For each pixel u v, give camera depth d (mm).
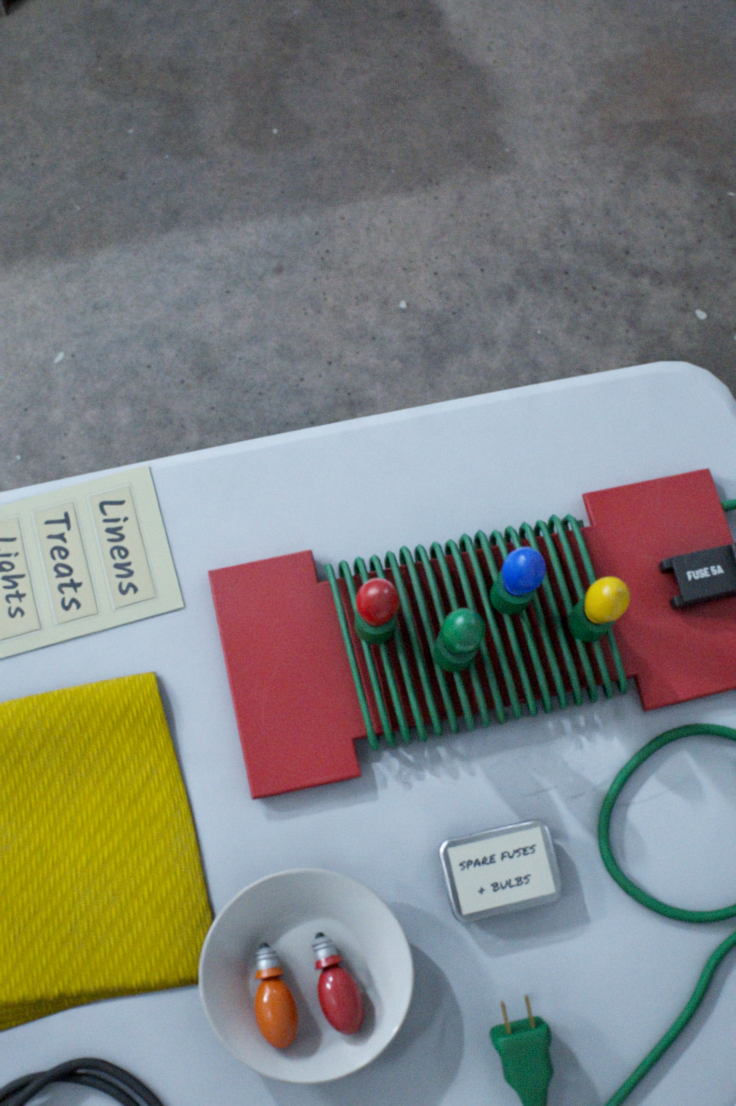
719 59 1651
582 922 570
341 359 1485
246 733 589
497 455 646
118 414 1462
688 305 1514
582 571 615
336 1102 543
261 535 632
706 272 1530
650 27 1669
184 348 1490
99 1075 546
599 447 648
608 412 655
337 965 546
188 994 559
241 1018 541
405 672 589
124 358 1486
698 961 563
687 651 602
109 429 1455
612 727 600
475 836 568
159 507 637
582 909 572
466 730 600
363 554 629
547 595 601
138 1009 556
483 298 1514
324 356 1487
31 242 1542
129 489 638
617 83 1631
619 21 1671
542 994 559
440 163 1581
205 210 1556
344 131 1598
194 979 558
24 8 1679
